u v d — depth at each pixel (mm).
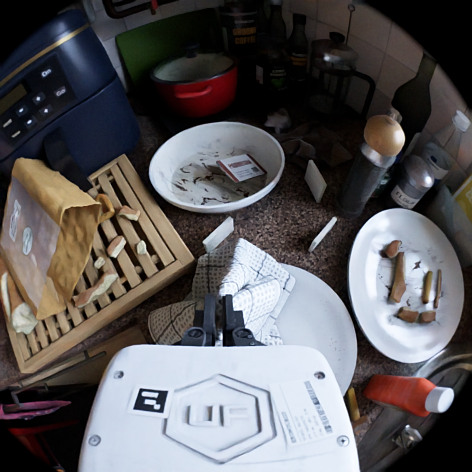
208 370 94
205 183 431
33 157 329
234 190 419
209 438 62
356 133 467
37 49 196
